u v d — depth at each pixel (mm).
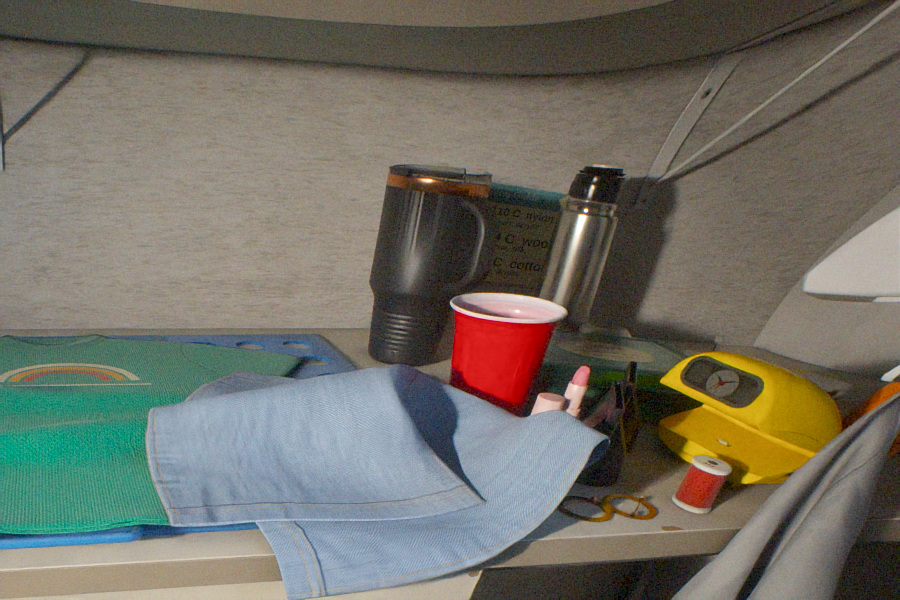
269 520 441
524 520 451
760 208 879
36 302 825
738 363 491
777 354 975
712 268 925
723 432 567
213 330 859
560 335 712
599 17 509
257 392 534
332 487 493
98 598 445
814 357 945
